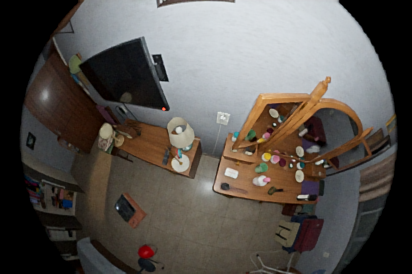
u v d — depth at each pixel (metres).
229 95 0.555
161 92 0.502
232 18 0.222
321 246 0.553
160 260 0.963
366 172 0.358
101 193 1.328
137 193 1.410
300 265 0.615
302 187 0.759
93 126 1.640
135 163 1.600
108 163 1.569
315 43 0.170
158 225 1.235
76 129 1.199
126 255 0.889
